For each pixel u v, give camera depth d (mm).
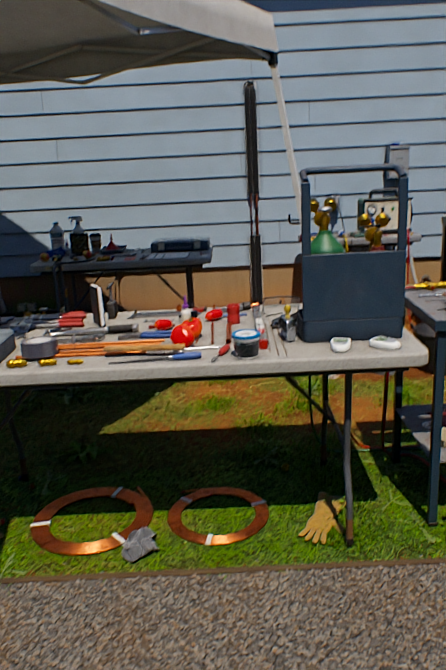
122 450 3062
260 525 2368
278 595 2002
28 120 4779
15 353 2161
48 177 4894
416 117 4776
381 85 4715
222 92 4725
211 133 4812
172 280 5151
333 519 2366
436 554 2163
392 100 4749
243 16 3019
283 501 2540
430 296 2414
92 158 4852
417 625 1854
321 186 4922
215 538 2304
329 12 4571
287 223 5008
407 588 2011
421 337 3824
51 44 3840
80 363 2007
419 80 4707
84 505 2587
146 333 2287
